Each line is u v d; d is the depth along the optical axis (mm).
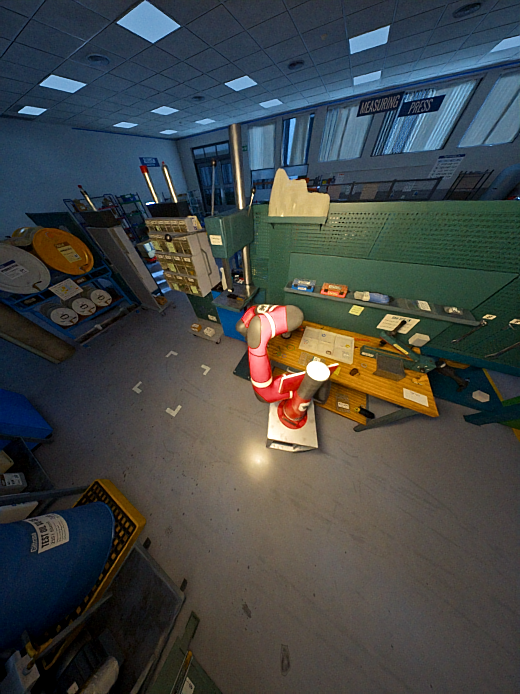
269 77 2889
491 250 714
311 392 596
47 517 904
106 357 2522
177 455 1543
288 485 1337
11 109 2953
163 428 1725
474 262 765
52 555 791
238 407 1826
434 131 3825
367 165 4645
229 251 904
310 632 889
